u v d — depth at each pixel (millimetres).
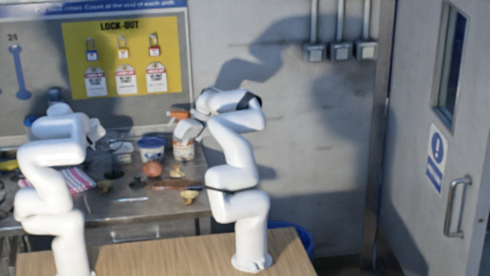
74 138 2282
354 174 3572
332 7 3124
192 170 3145
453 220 2713
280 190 3553
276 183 3529
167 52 3094
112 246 2770
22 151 2257
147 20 3012
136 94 3168
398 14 3154
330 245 3771
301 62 3230
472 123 2472
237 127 2533
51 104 3067
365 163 3550
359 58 3205
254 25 3111
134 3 2968
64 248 2466
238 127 2534
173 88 3181
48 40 2990
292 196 3581
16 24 2938
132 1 2963
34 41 2984
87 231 2857
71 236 2441
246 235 2561
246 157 2493
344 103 3366
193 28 3076
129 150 3162
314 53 3149
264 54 3184
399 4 3130
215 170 2479
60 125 2339
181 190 3003
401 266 3402
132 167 3174
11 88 3069
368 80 3326
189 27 3071
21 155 2253
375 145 3502
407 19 3043
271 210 3604
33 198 2350
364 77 3315
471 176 2516
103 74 3088
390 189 3478
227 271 2628
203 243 2779
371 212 3699
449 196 2546
